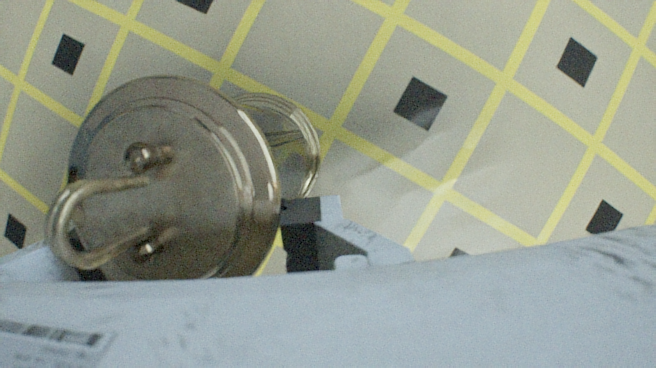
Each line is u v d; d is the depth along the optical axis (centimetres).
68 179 7.5
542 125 15.8
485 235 16.8
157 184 7.0
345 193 17.0
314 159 15.7
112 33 16.7
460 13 15.3
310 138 15.5
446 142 16.3
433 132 16.3
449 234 16.9
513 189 16.3
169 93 7.0
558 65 15.2
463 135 16.2
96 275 8.6
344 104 16.4
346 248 7.0
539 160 16.0
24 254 7.3
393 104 16.2
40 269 7.6
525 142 15.9
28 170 18.4
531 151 16.0
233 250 7.2
